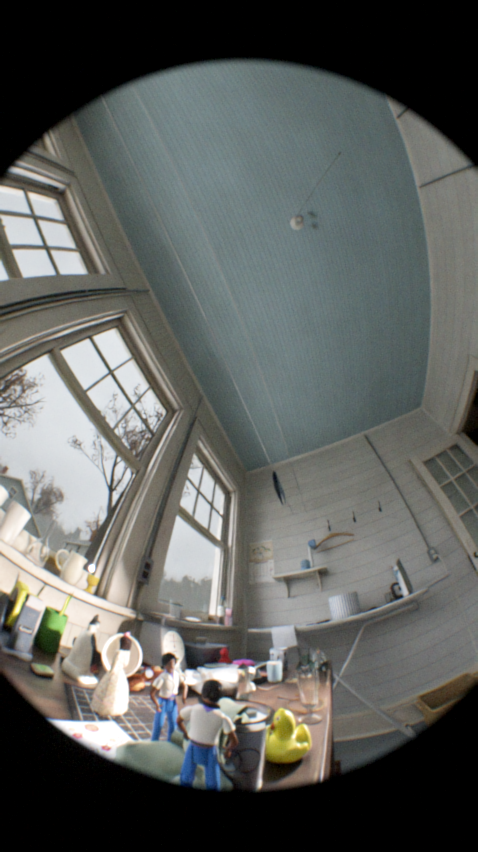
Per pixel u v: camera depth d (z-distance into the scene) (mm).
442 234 693
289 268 1285
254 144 667
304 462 2377
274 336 1632
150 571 666
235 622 1112
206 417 1929
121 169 680
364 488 1718
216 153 716
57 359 571
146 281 1313
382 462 1789
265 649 1006
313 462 2309
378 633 758
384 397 1926
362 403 1991
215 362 1788
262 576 1525
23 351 397
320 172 769
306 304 1450
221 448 2083
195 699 204
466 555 707
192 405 1696
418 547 1030
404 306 1317
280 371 1826
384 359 1665
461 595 554
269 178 850
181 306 1479
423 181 515
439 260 878
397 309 1350
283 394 1971
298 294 1406
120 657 160
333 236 1085
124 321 1086
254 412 2107
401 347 1562
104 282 823
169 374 1402
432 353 1496
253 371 1835
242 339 1658
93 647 189
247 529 2006
